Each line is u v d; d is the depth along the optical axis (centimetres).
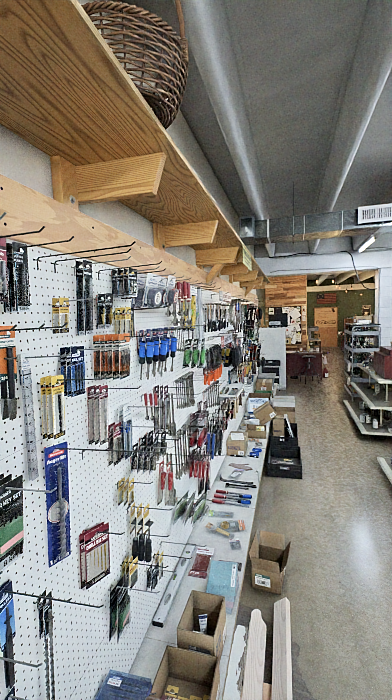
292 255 728.9
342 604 217.1
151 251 178.5
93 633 127.7
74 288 117.9
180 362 229.8
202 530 250.9
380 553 260.4
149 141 106.5
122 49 80.7
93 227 125.7
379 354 499.4
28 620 96.7
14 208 90.2
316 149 320.9
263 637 188.9
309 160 343.5
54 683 101.4
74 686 116.8
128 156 115.9
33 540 98.5
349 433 510.4
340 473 387.5
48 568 104.5
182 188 146.6
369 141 310.4
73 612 116.2
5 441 89.1
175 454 195.1
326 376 932.4
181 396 215.4
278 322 805.4
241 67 210.4
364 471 390.4
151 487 180.5
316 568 247.3
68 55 71.3
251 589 230.6
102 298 135.3
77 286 115.8
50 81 78.8
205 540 239.8
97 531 119.4
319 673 177.3
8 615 86.2
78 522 119.0
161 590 193.0
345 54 204.5
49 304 105.2
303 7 172.2
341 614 210.1
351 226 390.0
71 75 77.1
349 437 494.6
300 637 196.4
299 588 230.2
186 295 194.4
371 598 220.9
